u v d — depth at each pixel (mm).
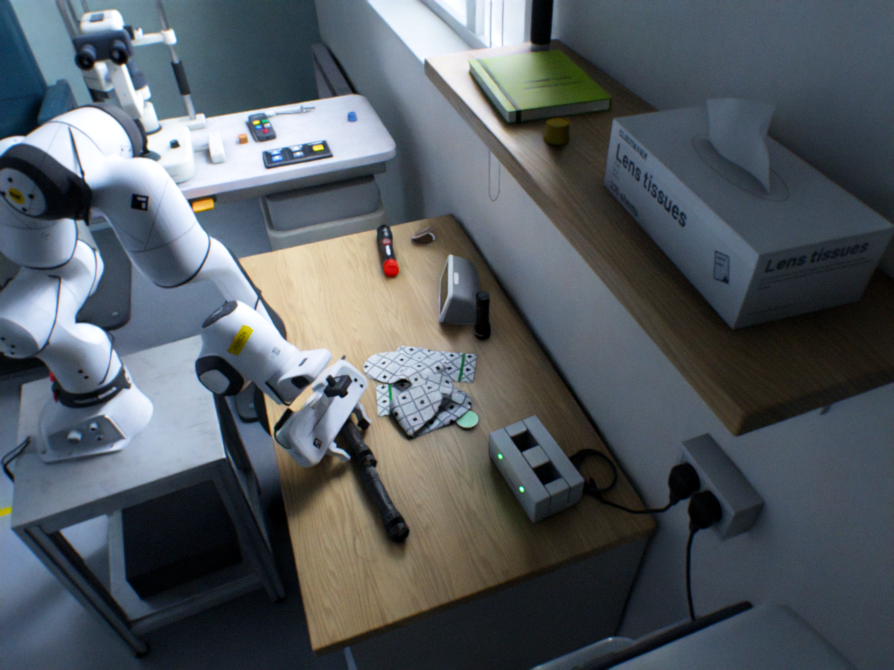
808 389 441
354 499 1060
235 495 1353
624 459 1104
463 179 1573
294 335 1355
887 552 606
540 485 1001
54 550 1241
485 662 1163
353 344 1331
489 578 956
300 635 1625
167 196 910
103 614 1433
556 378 1250
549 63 844
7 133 2386
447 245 1583
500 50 927
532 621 1115
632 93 808
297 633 1629
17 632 1638
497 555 983
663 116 599
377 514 1039
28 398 1395
